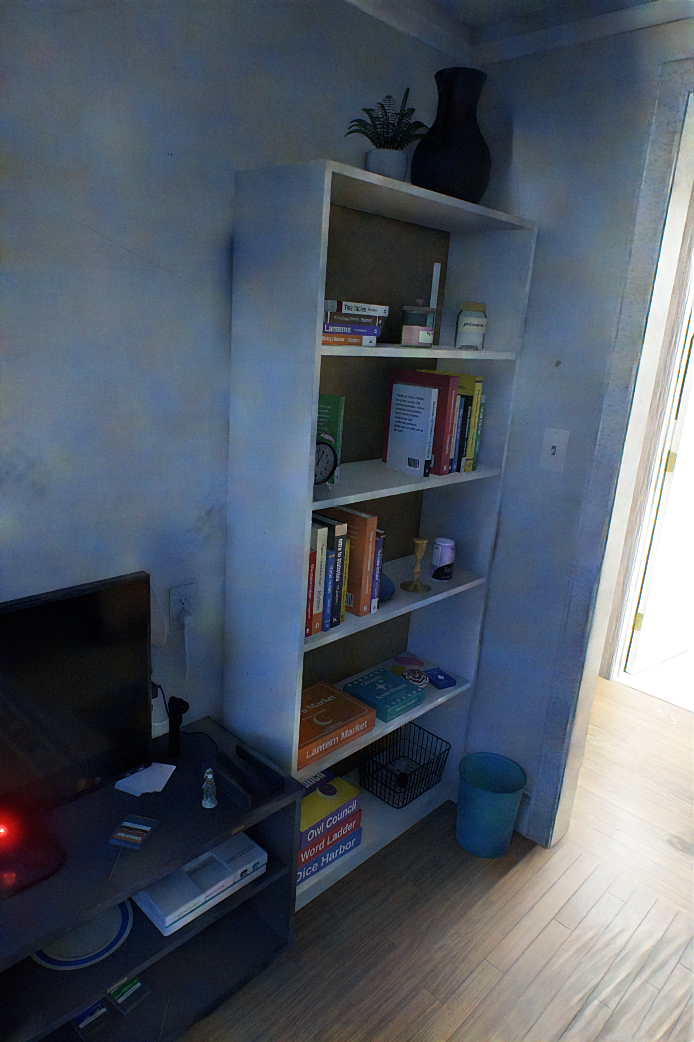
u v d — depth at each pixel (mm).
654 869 2060
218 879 1448
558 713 2008
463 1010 1591
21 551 1332
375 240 1758
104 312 1335
